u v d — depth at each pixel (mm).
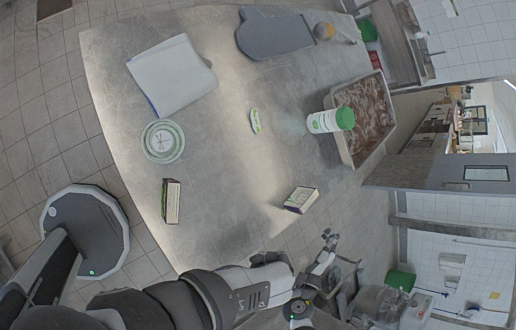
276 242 1754
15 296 205
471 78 1461
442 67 1703
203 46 492
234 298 155
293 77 658
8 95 646
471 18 1134
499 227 1507
